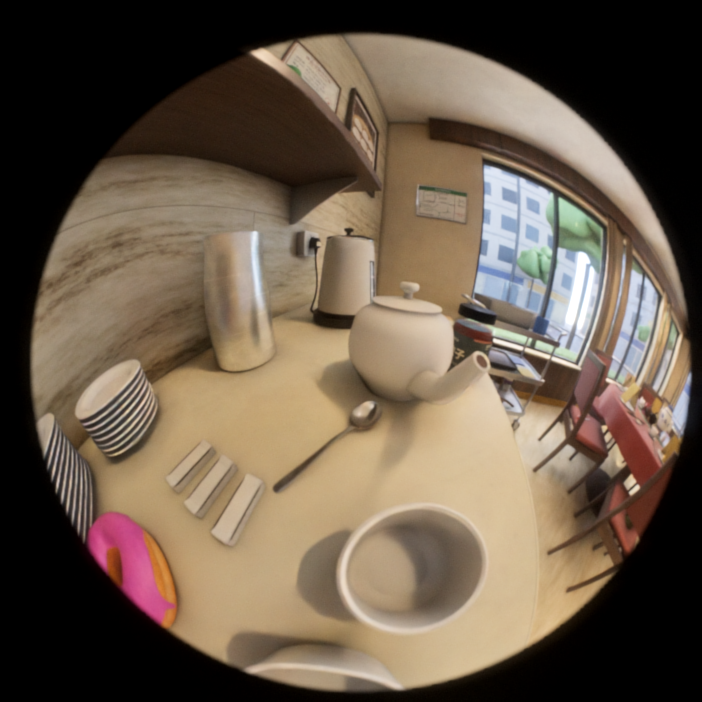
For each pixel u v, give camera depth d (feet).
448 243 4.166
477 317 0.725
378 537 0.274
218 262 0.563
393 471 0.461
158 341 0.656
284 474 0.423
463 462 0.475
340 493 0.396
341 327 1.403
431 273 4.734
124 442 0.256
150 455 0.315
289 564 0.218
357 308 1.389
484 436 0.561
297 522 0.313
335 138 0.544
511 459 0.456
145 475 0.248
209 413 0.559
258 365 0.860
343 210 2.334
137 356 0.526
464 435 0.572
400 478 0.441
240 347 0.759
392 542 0.270
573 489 1.753
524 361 4.191
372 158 2.498
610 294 2.064
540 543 1.227
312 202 1.291
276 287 1.602
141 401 0.356
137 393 0.351
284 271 1.639
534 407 4.874
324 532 0.301
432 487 0.412
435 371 0.591
